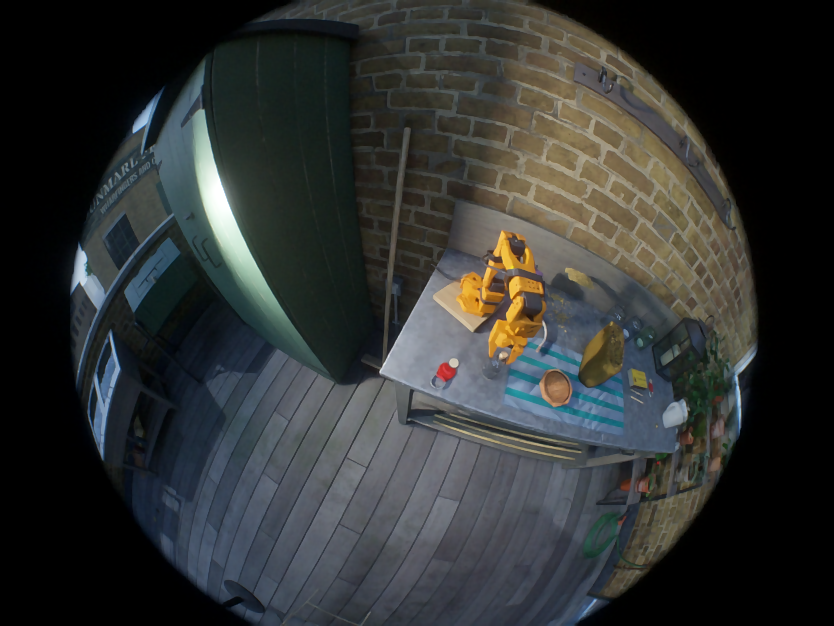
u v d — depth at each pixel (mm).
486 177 534
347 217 759
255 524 623
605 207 402
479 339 538
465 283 548
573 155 346
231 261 522
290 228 520
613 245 471
